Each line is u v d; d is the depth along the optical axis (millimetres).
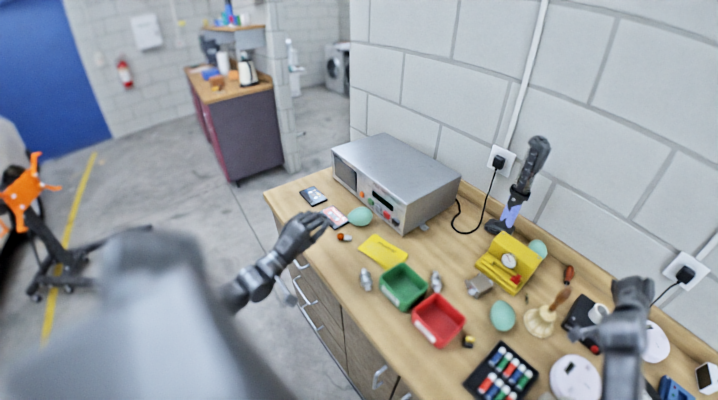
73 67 2682
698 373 412
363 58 1165
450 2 730
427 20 825
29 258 1582
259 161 2501
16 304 1242
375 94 1201
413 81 992
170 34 3295
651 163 476
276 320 1486
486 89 769
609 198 585
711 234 396
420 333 582
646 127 461
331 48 4578
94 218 2051
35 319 1203
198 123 3808
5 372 80
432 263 744
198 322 129
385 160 918
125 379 98
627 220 561
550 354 525
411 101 1042
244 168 2433
